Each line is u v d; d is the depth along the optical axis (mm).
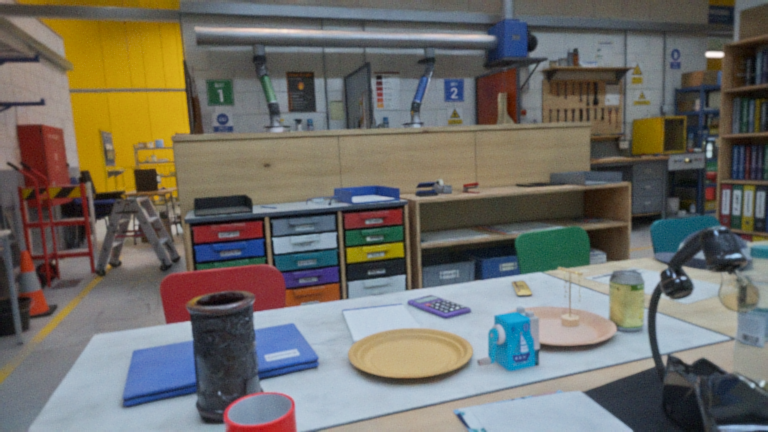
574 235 1999
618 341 963
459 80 5944
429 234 2944
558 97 6380
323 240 2475
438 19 5677
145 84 13653
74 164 7463
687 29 6806
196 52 5023
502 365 872
